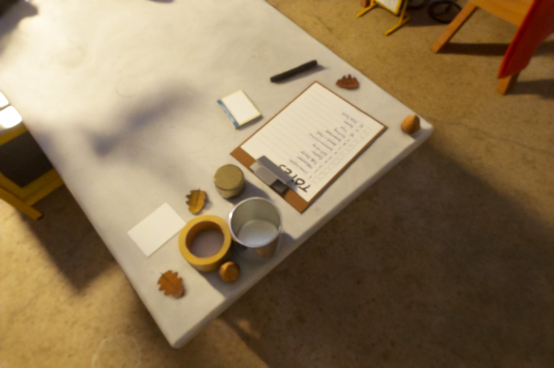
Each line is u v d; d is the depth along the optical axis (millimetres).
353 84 944
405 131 851
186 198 795
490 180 1634
